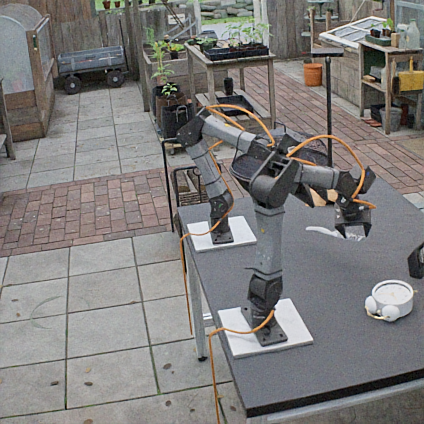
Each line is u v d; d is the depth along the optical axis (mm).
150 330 2948
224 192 2113
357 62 6219
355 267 1894
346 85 6630
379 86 5540
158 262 3590
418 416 2243
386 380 1409
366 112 6208
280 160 1531
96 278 3461
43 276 3525
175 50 6897
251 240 2090
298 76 8041
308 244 2061
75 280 3455
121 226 4086
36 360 2771
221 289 1841
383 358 1471
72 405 2469
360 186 1639
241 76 6330
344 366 1459
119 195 4599
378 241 2039
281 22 8860
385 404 2330
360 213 1735
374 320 1624
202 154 2028
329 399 1395
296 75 8110
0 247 3929
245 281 1873
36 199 4668
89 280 3445
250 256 2017
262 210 1489
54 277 3506
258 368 1483
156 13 8446
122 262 3617
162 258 3624
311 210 2311
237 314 1685
